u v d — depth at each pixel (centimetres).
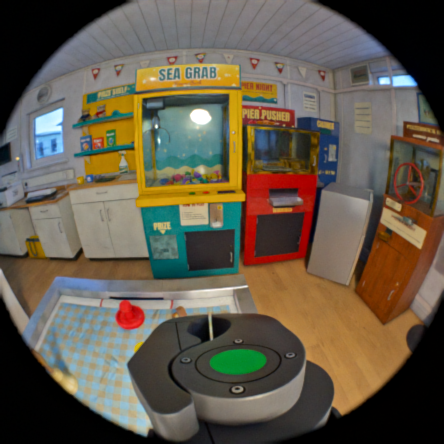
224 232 177.7
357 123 188.8
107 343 44.0
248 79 199.8
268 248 206.1
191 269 186.8
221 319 11.4
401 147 132.3
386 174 159.8
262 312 150.9
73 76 159.8
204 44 166.7
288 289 174.7
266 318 9.9
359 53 126.4
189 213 167.1
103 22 82.3
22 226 189.8
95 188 176.6
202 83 131.7
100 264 204.7
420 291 110.7
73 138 191.4
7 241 171.4
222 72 130.0
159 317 56.6
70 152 196.7
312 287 173.9
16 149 171.6
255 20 111.7
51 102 165.1
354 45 114.1
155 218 164.4
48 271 177.1
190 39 151.9
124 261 214.3
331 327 126.8
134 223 195.8
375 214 182.1
